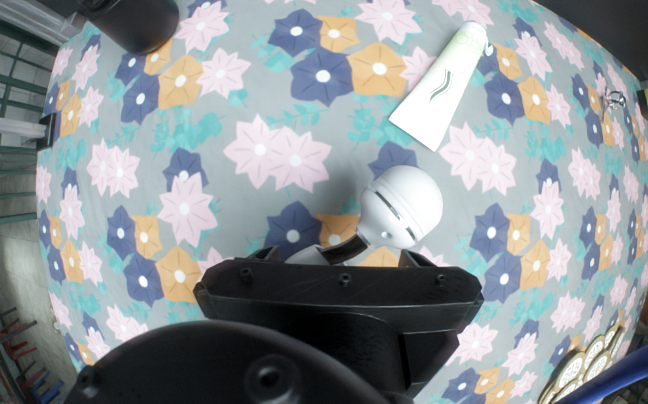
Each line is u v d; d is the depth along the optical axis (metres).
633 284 0.310
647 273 0.313
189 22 0.239
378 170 0.266
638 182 0.284
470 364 0.296
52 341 1.215
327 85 0.256
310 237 0.271
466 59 0.223
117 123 0.249
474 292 0.089
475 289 0.090
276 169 0.263
